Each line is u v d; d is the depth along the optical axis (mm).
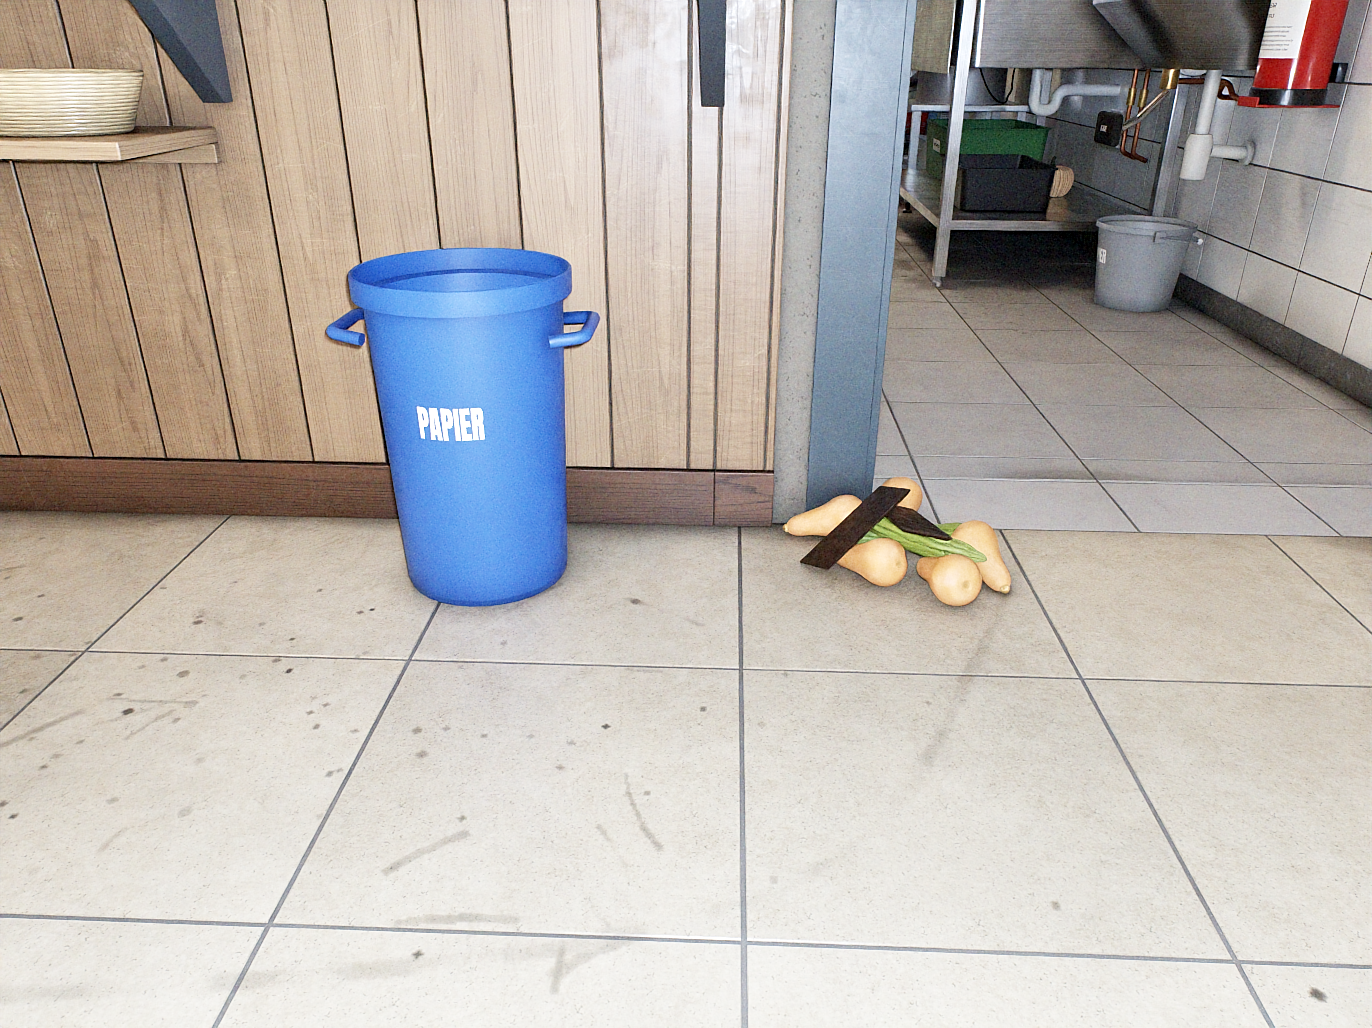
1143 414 2011
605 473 1505
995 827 946
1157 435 1903
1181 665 1195
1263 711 1113
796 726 1085
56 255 1405
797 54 1265
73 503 1566
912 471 1737
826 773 1015
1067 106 3953
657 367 1437
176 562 1422
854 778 1008
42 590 1348
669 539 1494
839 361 1423
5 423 1519
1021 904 861
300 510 1554
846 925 840
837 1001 773
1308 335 2276
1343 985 789
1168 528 1535
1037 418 1987
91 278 1417
